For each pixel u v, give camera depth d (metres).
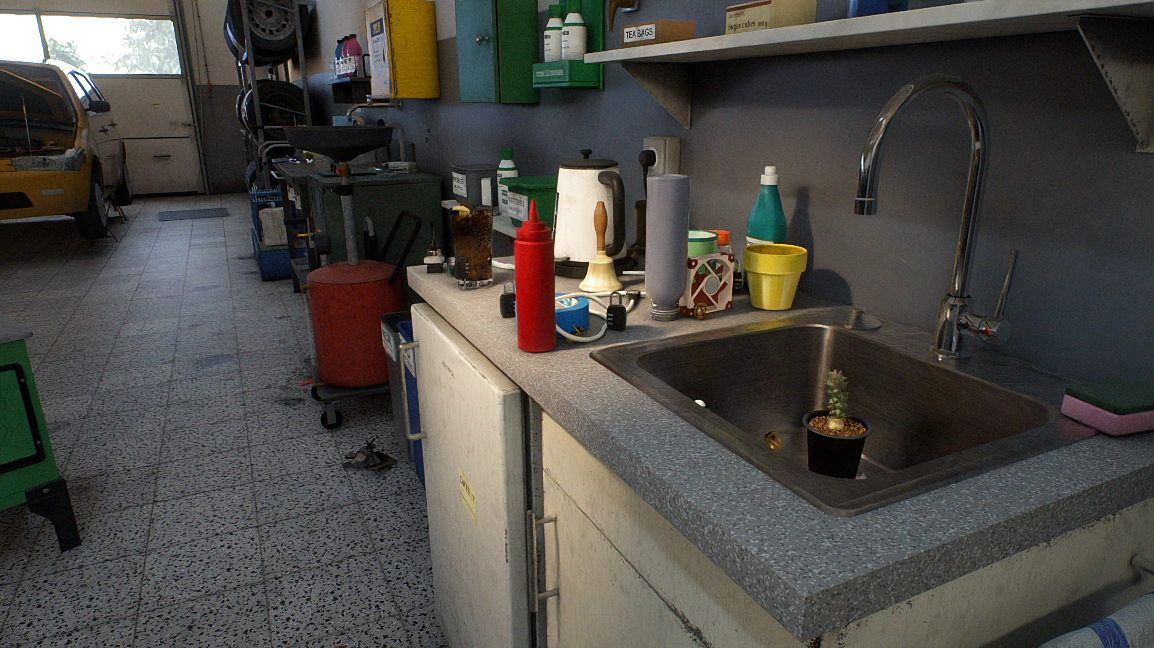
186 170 10.144
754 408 1.109
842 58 1.168
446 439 1.403
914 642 0.586
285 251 5.282
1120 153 0.827
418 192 3.242
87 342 3.952
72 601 1.891
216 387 3.313
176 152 10.032
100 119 7.115
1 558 2.073
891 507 0.617
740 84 1.400
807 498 0.627
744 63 1.381
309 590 1.928
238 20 5.939
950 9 0.777
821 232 1.263
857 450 0.949
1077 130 0.865
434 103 3.323
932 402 0.954
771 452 0.709
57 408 3.095
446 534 1.526
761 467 0.680
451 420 1.345
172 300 4.786
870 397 1.046
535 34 2.193
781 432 1.141
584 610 0.997
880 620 0.556
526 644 1.216
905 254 1.112
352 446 2.735
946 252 1.047
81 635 1.770
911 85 0.811
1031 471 0.675
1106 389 0.772
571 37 1.850
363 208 3.155
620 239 1.355
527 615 1.201
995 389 0.874
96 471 2.561
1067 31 0.860
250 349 3.822
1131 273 0.835
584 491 0.938
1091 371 0.890
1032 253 0.935
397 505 2.332
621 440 0.742
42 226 7.738
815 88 1.229
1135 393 0.762
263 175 6.729
